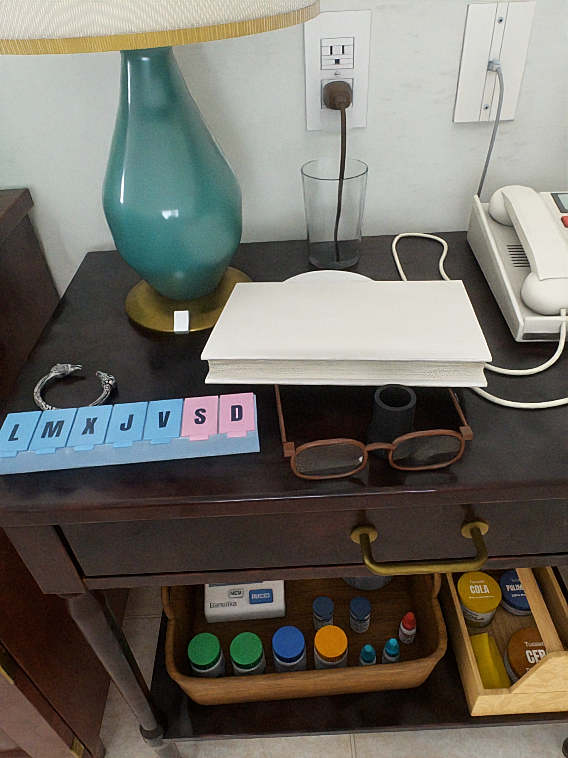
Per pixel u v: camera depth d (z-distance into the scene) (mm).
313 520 436
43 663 656
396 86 614
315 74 598
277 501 385
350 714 751
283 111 627
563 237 518
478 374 412
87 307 591
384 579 868
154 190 458
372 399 455
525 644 770
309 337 436
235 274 596
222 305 549
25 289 662
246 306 493
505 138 652
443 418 434
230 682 696
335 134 645
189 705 769
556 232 520
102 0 311
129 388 481
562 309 482
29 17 318
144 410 421
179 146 454
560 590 801
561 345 482
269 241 696
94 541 446
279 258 657
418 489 383
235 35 339
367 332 437
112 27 317
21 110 619
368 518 436
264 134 642
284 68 600
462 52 589
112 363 511
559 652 637
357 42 580
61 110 620
